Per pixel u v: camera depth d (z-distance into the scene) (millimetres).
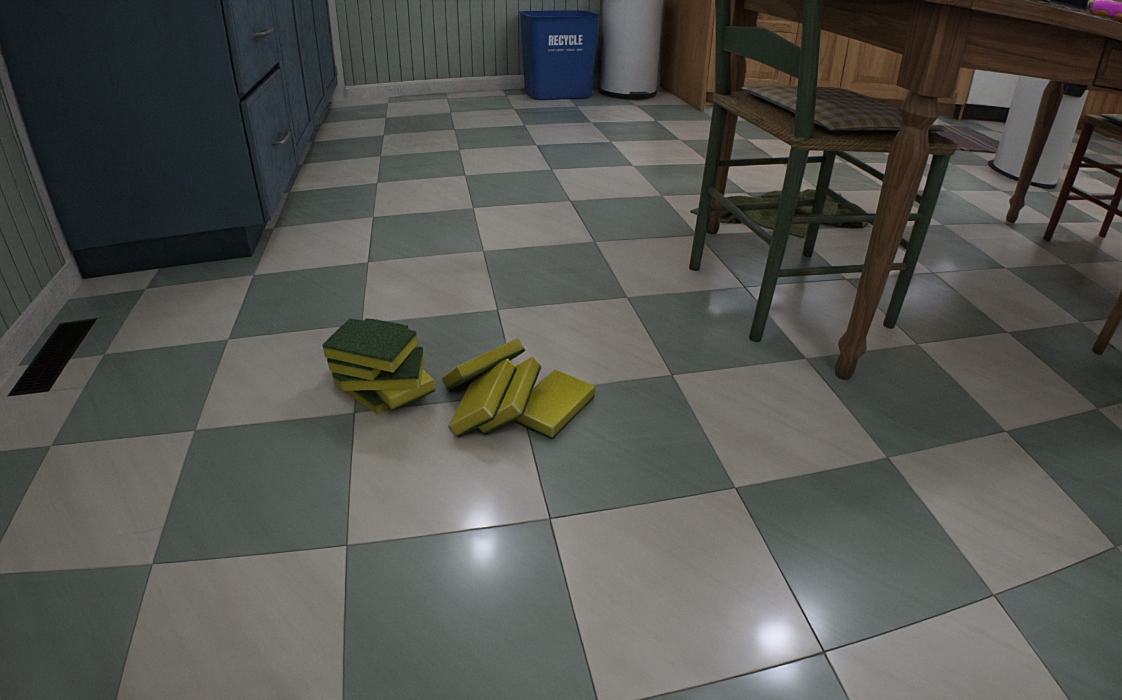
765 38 1107
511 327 1372
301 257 1647
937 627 776
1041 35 867
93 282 1549
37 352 1276
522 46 3097
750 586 846
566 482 1008
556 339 1337
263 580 835
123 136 1375
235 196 1538
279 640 761
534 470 1029
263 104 1566
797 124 1069
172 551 864
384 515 944
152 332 1346
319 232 1775
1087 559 849
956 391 1206
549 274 1569
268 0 1630
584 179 2129
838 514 950
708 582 853
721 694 717
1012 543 885
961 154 2676
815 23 950
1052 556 859
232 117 1421
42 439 1044
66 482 960
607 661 757
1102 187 2483
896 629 781
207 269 1596
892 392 1202
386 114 2886
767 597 830
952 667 725
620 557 889
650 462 1046
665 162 2302
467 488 994
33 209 1339
